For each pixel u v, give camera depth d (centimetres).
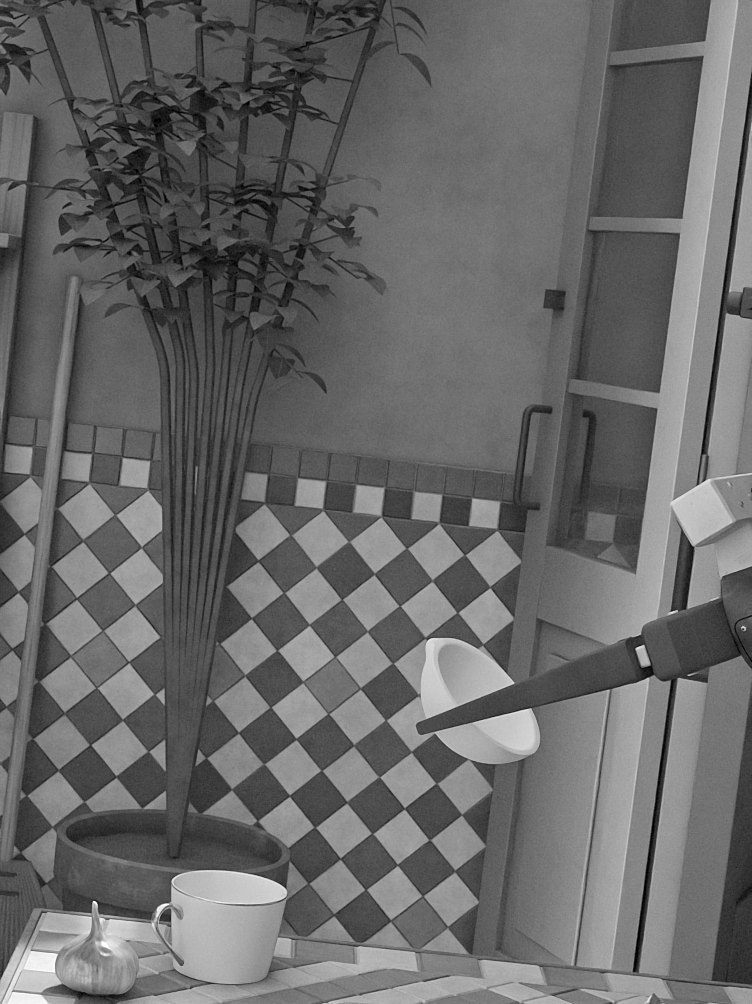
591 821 339.1
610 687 103.6
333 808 378.3
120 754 376.4
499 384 373.0
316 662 375.9
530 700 106.9
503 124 369.0
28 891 362.5
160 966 164.2
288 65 343.8
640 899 330.2
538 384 373.2
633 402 336.7
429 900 380.3
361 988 164.6
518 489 358.5
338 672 376.2
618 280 371.9
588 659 104.1
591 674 104.1
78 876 341.5
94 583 373.6
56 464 366.0
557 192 370.3
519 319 372.1
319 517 373.7
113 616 374.2
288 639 375.4
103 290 344.7
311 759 377.5
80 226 343.0
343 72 367.5
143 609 374.3
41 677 374.9
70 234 368.8
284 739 376.9
